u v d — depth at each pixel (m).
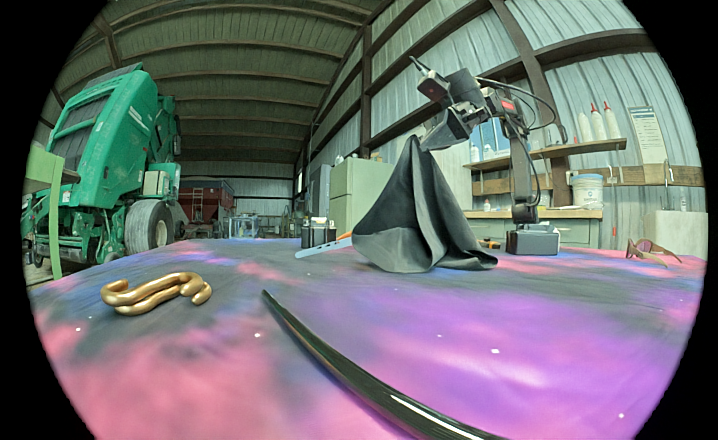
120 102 1.023
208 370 0.051
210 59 4.620
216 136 9.473
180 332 0.069
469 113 0.282
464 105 0.313
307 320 0.109
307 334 0.079
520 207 0.505
